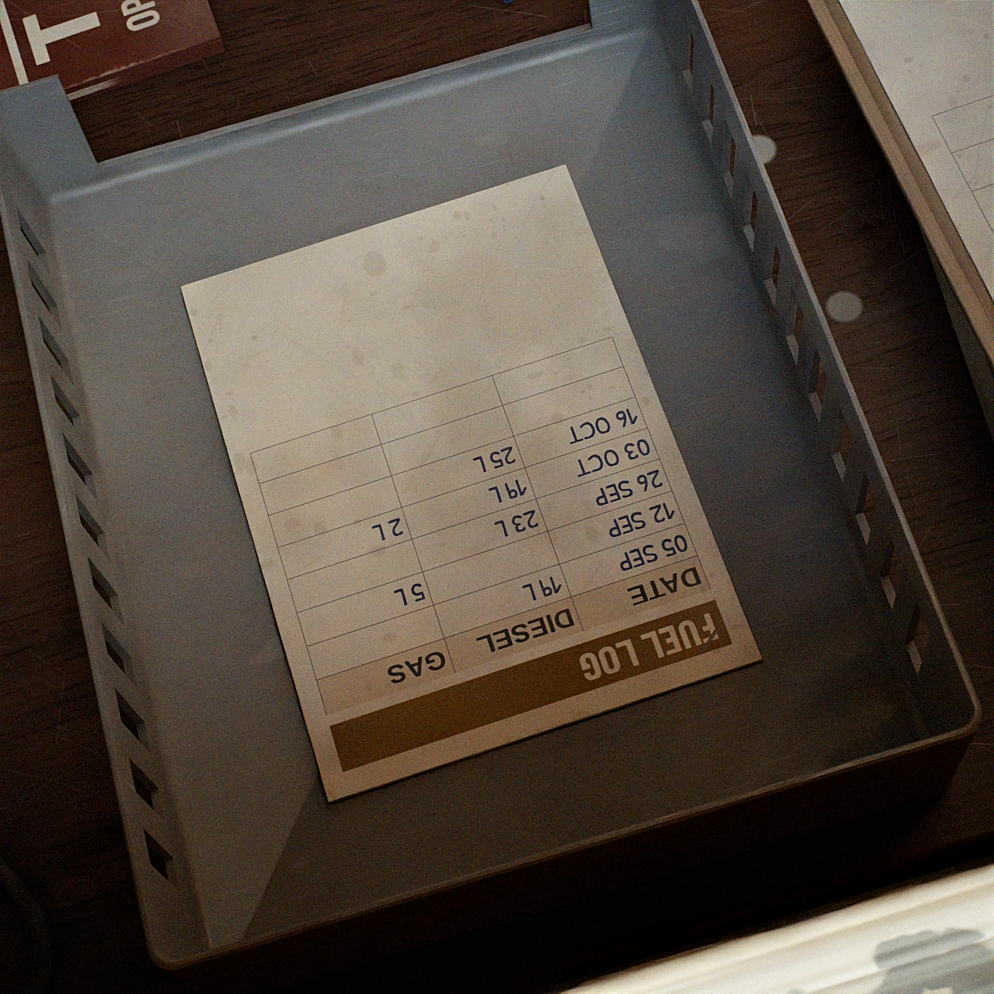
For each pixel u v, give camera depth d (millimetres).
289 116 828
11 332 811
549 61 835
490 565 743
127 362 795
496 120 826
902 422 758
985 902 216
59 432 726
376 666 731
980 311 720
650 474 752
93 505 744
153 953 634
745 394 764
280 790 717
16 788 731
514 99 830
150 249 816
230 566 755
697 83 789
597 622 730
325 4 864
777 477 749
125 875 714
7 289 819
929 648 674
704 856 684
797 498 745
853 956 215
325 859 705
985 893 217
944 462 750
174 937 662
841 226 795
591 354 775
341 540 753
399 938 672
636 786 706
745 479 750
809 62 828
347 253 804
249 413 778
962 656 718
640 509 746
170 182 828
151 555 760
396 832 707
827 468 745
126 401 788
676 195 803
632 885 696
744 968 216
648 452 756
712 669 718
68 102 790
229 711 731
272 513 760
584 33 832
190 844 712
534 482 755
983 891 217
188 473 772
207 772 722
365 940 662
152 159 828
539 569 740
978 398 758
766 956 216
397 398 775
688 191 804
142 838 661
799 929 217
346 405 776
